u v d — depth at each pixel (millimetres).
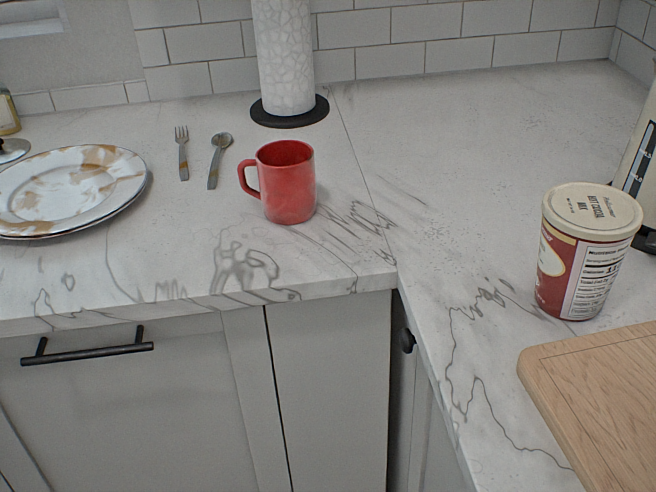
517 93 1184
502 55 1275
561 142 1015
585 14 1244
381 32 1209
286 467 1032
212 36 1167
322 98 1178
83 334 787
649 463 506
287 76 1068
